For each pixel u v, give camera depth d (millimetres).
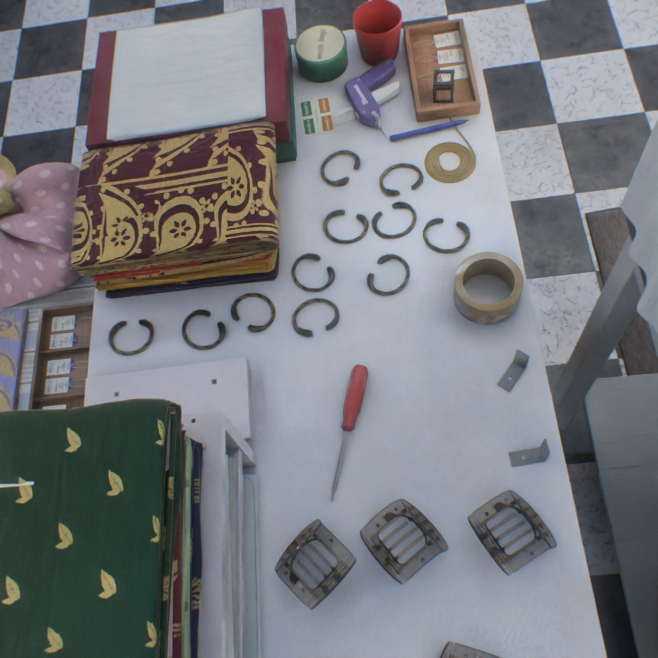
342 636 920
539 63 2194
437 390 1043
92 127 1195
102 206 1110
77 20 2559
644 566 1349
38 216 1467
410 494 984
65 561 674
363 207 1195
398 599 930
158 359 1125
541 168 2032
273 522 993
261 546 982
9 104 2426
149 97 1196
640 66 2138
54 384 1418
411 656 899
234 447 938
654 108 2068
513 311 1068
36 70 2478
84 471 708
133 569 662
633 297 1075
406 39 1307
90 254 1081
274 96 1170
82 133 2325
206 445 843
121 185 1124
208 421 855
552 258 1908
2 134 2371
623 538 1374
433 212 1172
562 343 1804
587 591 904
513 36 2255
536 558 928
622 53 2168
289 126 1183
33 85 2449
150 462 704
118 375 1082
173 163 1129
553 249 1919
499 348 1057
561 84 2149
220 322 1130
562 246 1919
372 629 919
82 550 676
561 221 1952
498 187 1176
